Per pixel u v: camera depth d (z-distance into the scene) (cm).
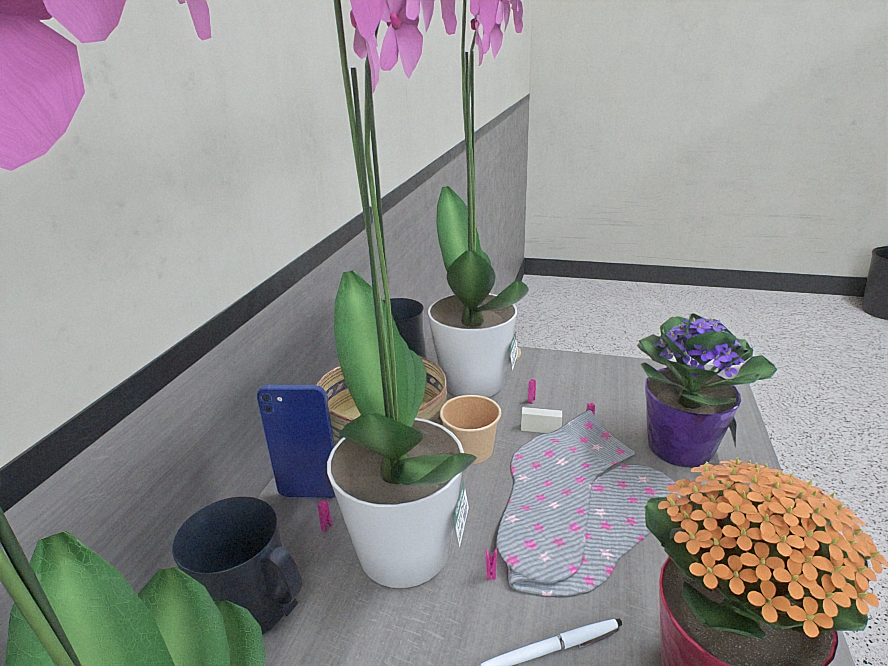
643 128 273.8
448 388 81.6
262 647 31.8
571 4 258.5
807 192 268.0
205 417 60.7
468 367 77.2
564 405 78.8
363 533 49.4
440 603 51.9
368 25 26.5
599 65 266.6
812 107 252.5
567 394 81.1
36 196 40.6
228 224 62.0
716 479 38.2
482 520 60.6
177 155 53.6
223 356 62.7
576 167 289.9
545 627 49.4
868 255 273.4
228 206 61.7
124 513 50.9
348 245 91.7
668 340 62.0
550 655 47.2
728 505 35.0
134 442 51.3
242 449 67.9
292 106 72.3
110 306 47.7
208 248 59.1
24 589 17.3
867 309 264.5
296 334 78.0
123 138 47.5
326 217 84.1
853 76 243.7
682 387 64.8
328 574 55.1
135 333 50.6
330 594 53.1
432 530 49.7
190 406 58.2
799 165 263.9
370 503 46.6
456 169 154.4
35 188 40.5
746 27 245.7
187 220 55.7
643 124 273.0
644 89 266.3
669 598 40.8
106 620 24.6
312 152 78.3
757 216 278.3
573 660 46.7
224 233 61.4
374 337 51.2
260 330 69.3
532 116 284.4
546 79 275.2
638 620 49.7
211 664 29.5
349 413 78.4
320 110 79.4
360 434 39.3
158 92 50.7
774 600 32.2
